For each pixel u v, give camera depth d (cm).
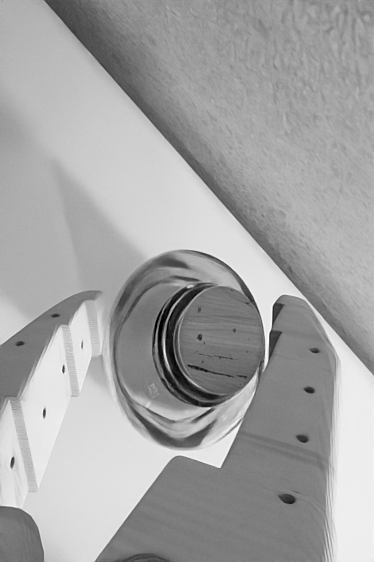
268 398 8.0
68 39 19.6
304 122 15.0
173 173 19.6
